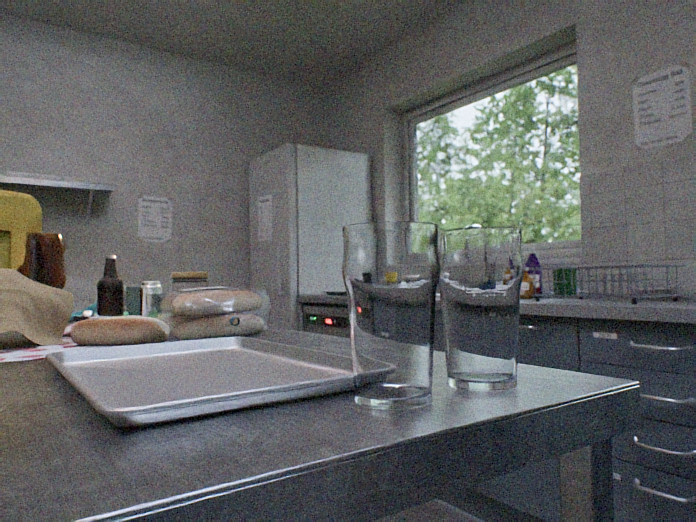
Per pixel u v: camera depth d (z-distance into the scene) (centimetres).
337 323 285.9
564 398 44.3
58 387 52.8
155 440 34.5
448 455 35.9
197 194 356.7
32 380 56.9
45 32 308.5
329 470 30.4
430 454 35.0
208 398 39.0
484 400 44.1
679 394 146.1
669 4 203.4
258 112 385.5
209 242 360.2
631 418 49.9
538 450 41.6
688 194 196.6
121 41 332.6
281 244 318.6
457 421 37.8
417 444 34.4
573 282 183.7
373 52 354.5
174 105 350.2
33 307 88.3
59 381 56.0
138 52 338.3
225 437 34.9
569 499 49.8
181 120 352.5
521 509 189.0
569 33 246.1
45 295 91.6
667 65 203.8
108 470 29.1
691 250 195.6
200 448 32.7
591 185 228.2
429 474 34.9
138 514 24.5
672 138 201.9
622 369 159.2
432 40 312.3
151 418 37.4
